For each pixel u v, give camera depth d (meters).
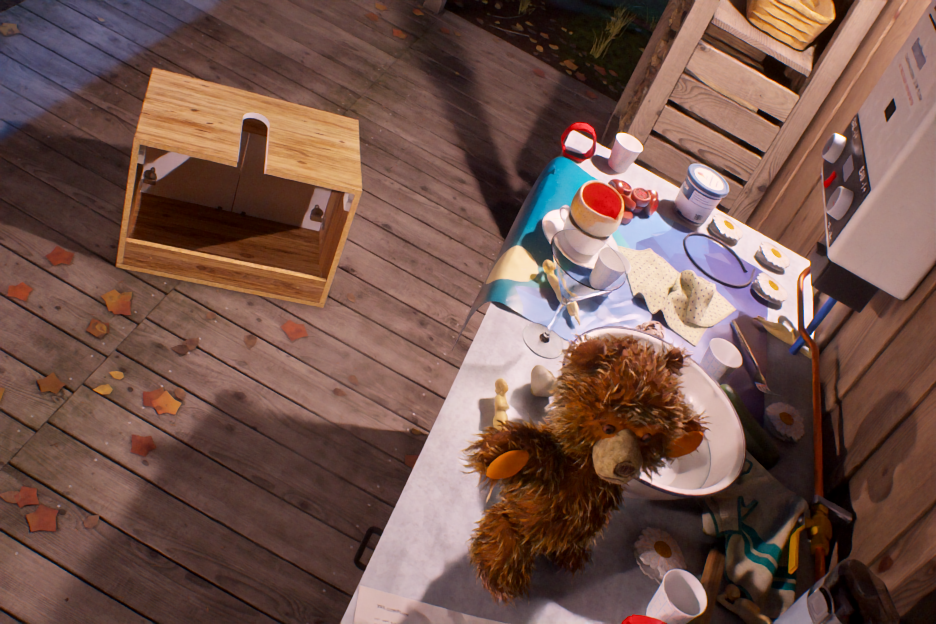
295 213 2.813
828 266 1.395
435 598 0.994
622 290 1.560
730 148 2.541
